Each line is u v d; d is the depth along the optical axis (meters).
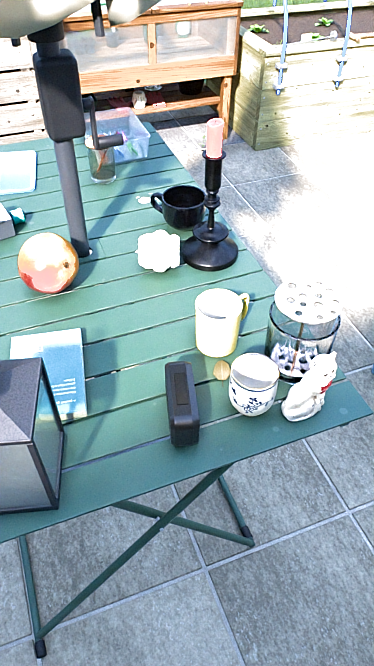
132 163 1.485
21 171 1.441
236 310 0.947
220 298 0.956
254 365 0.866
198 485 1.028
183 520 1.171
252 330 1.010
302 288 0.863
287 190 2.850
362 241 2.516
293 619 1.329
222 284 1.107
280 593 1.374
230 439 0.835
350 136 3.343
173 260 1.090
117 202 1.337
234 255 1.151
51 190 1.379
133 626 1.313
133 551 1.114
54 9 0.739
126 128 1.648
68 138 0.967
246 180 2.922
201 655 1.269
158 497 1.563
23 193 1.368
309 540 1.476
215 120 0.959
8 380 0.658
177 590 1.376
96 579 1.170
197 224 1.152
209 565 1.426
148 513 1.070
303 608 1.348
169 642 1.288
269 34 3.177
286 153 3.163
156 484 0.779
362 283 2.290
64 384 0.893
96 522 1.505
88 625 1.313
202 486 1.022
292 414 0.844
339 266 2.374
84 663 1.253
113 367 0.942
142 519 1.514
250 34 2.971
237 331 0.934
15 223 1.248
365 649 1.282
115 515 1.521
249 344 0.983
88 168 1.464
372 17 3.493
